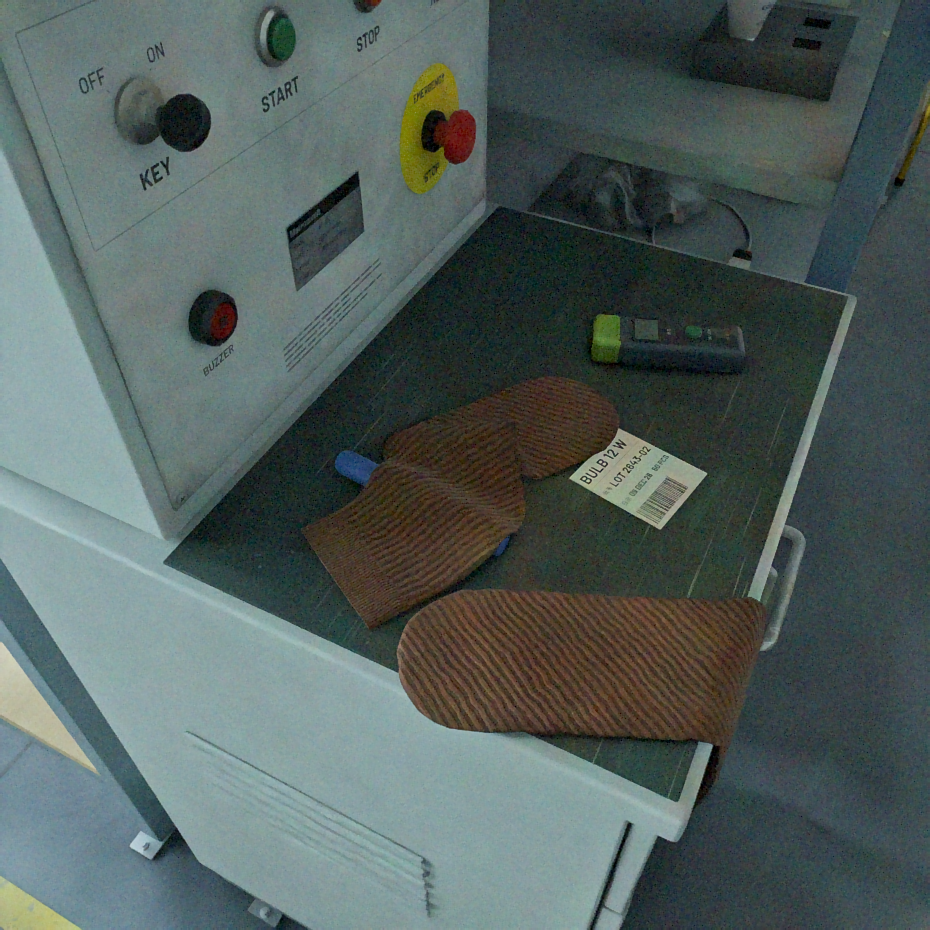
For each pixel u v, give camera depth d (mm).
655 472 602
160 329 480
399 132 644
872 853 1292
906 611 1596
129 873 1268
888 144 728
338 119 567
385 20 578
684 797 446
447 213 767
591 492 590
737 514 577
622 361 680
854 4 1095
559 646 500
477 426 601
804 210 1517
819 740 1418
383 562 542
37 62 358
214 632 576
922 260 2418
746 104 886
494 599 522
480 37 711
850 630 1566
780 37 912
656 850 1294
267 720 648
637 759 457
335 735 601
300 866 925
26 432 545
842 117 865
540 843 557
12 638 877
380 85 599
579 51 983
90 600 653
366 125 600
